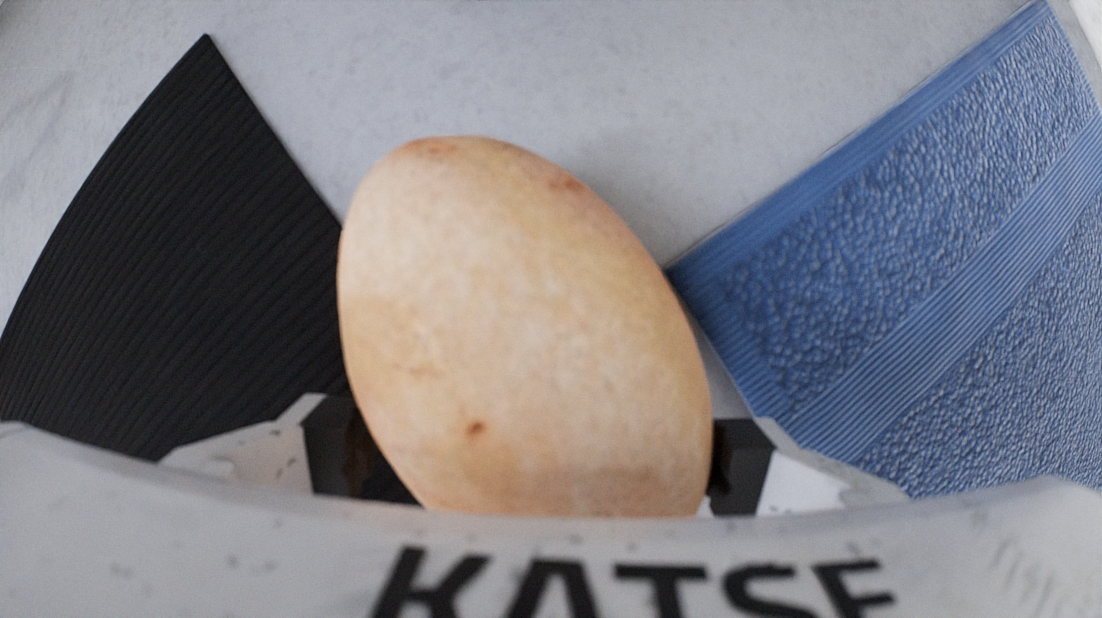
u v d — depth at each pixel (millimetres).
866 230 124
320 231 126
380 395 73
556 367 70
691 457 83
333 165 127
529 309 69
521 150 82
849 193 122
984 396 130
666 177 128
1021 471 133
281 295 127
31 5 116
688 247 130
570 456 72
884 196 122
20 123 122
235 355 129
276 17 122
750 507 91
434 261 68
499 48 124
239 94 122
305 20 122
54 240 125
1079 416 132
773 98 126
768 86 125
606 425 72
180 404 130
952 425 131
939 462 132
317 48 123
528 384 69
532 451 71
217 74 121
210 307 128
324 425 86
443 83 125
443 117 126
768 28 124
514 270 69
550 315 70
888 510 54
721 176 128
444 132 126
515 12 123
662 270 128
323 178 127
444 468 73
